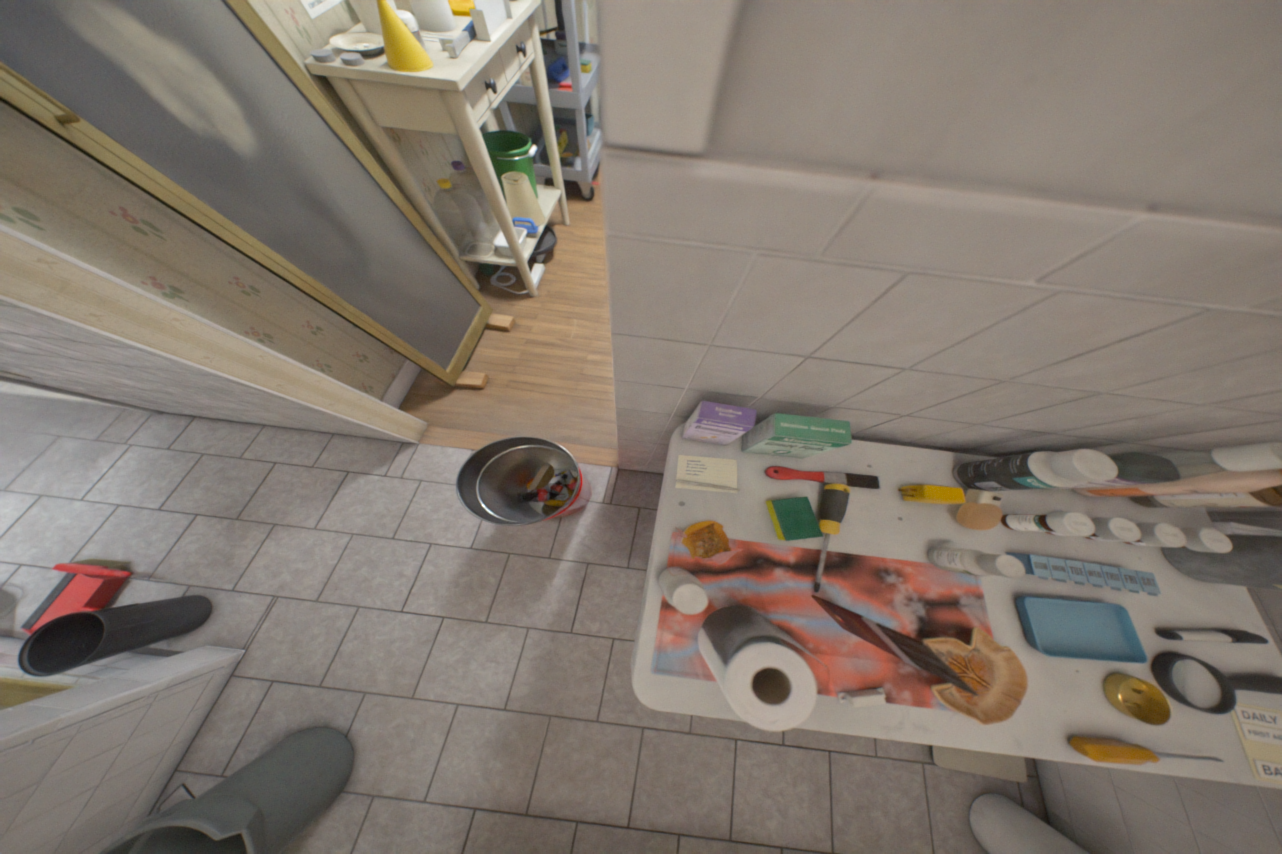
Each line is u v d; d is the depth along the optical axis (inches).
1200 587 16.48
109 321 18.72
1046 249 6.70
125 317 19.25
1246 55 4.12
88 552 39.86
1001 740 13.57
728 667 10.90
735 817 32.96
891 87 4.79
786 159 5.86
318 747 31.67
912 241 6.88
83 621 32.11
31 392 47.69
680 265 8.32
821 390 14.35
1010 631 15.26
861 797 34.03
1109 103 4.68
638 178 6.29
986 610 15.55
